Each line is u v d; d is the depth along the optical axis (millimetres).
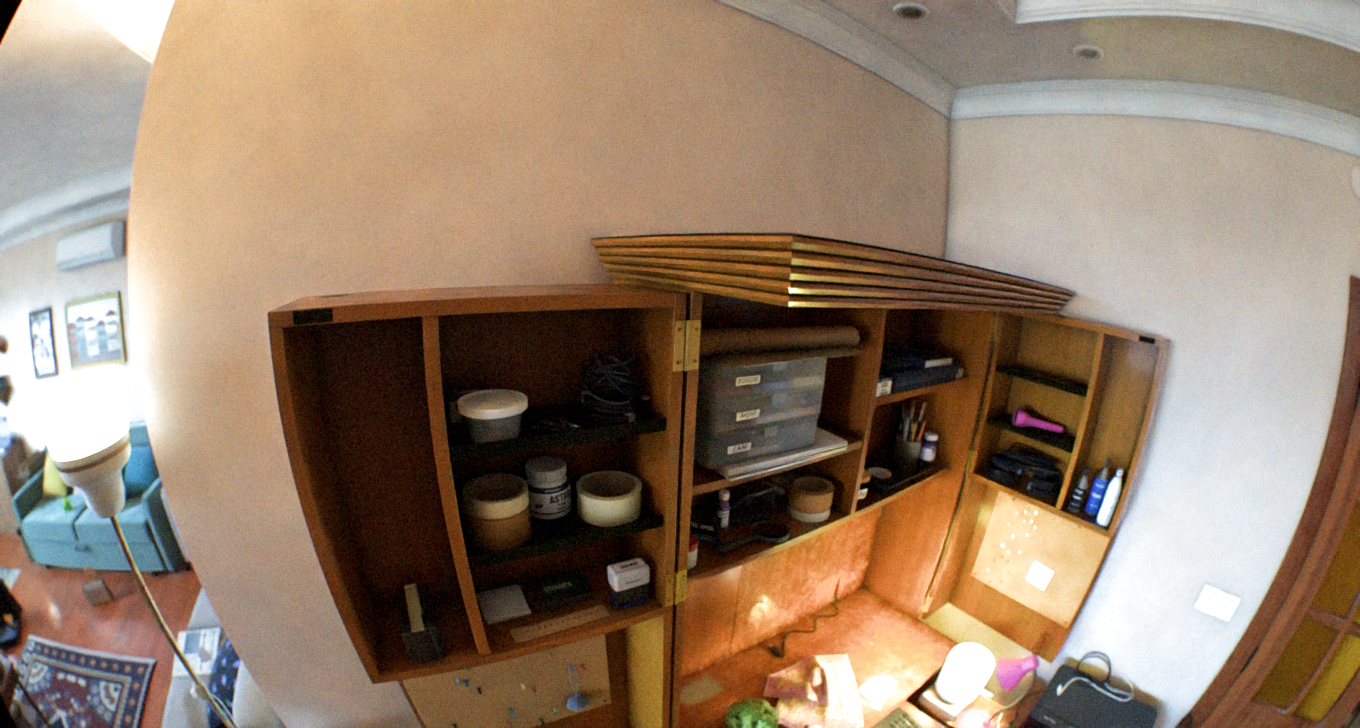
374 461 576
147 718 576
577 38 710
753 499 1057
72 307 1219
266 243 515
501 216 732
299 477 391
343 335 521
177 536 1610
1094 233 1035
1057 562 1121
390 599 617
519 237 758
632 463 769
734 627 1262
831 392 1081
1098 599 1029
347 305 396
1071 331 1104
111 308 1541
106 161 969
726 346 766
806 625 1433
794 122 1018
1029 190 1193
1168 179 796
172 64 298
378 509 589
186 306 443
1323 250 383
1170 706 695
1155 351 874
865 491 1095
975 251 1395
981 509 1395
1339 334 362
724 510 952
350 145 558
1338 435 360
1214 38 391
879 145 1197
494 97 668
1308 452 460
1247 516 627
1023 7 720
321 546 414
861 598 1566
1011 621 1251
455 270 711
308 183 534
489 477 641
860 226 1216
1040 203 1170
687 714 1060
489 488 644
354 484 563
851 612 1491
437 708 678
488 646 567
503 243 745
